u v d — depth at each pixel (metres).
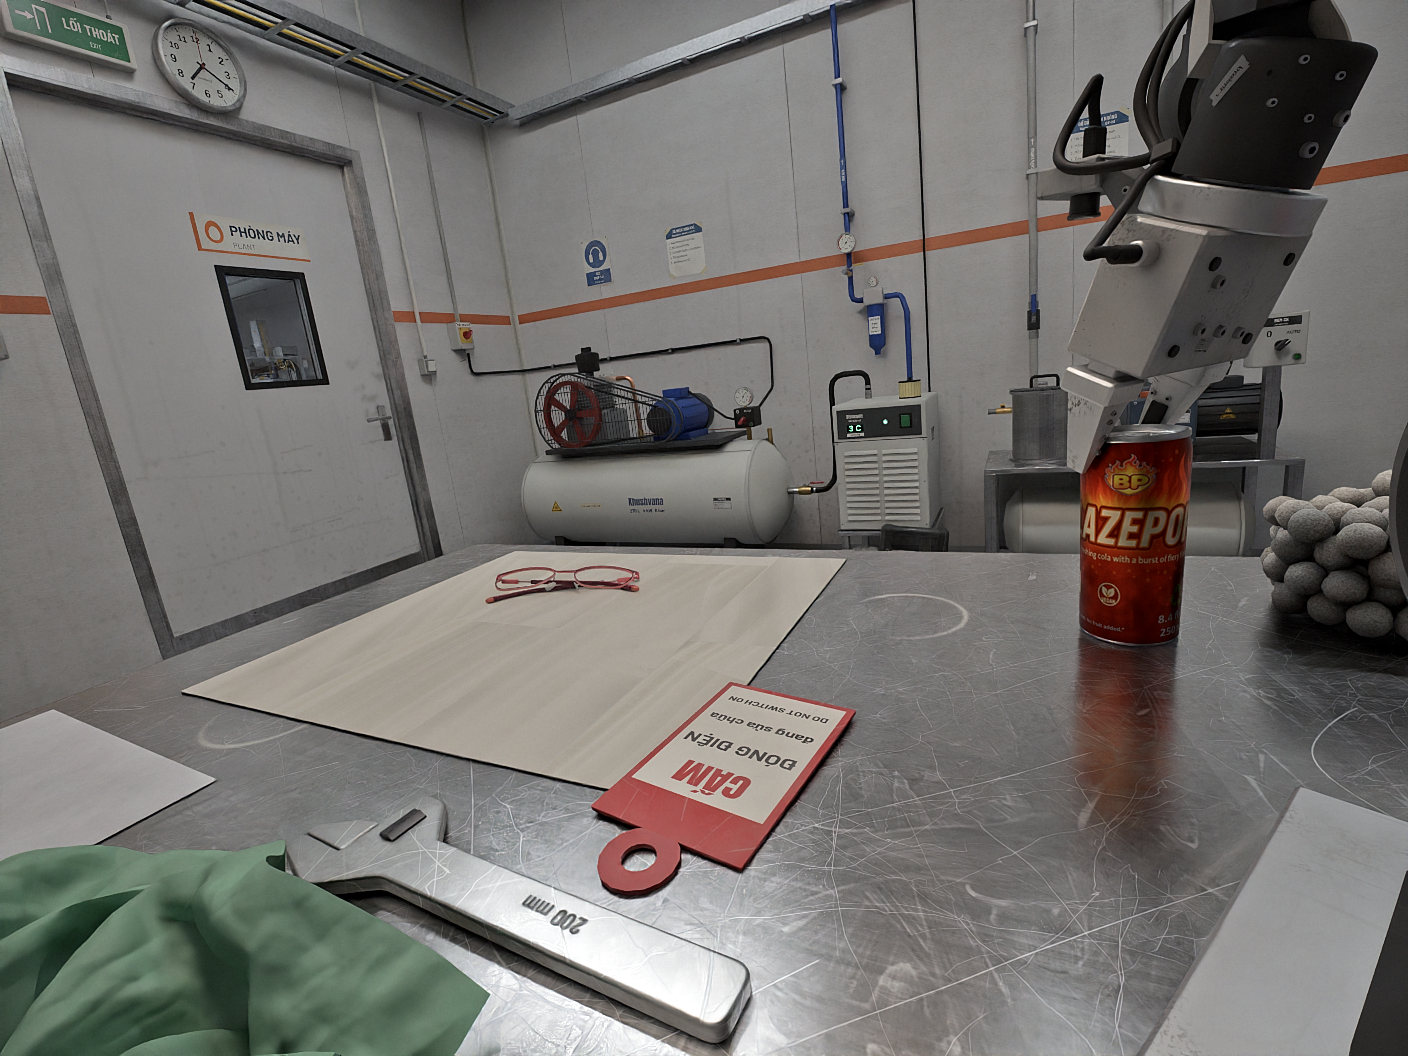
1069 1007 0.169
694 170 3.136
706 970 0.185
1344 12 2.065
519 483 3.868
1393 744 0.254
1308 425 2.381
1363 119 2.111
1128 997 0.170
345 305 2.927
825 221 2.938
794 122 2.886
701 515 2.916
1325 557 0.340
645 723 0.337
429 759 0.328
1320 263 2.252
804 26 2.769
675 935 0.198
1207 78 0.297
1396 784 0.233
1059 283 2.611
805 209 2.962
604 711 0.354
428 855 0.244
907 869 0.223
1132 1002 0.168
